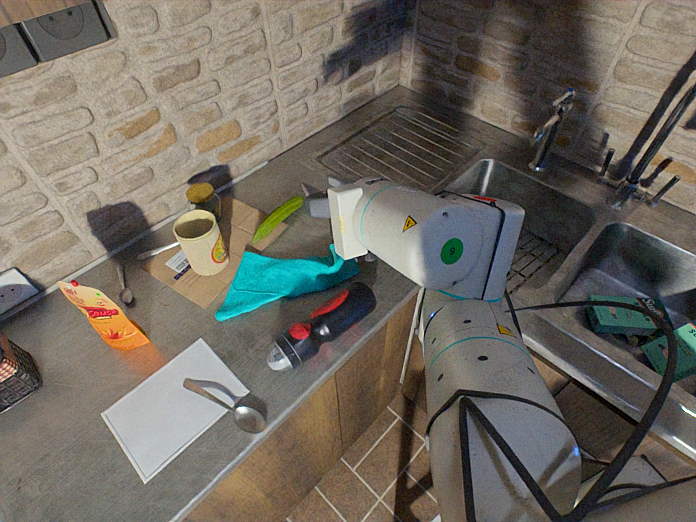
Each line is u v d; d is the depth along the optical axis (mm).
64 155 810
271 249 1004
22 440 732
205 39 891
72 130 799
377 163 1213
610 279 1135
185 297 920
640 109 1006
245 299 905
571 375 810
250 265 966
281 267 946
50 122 763
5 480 692
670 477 804
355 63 1275
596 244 1081
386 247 464
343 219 533
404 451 1545
